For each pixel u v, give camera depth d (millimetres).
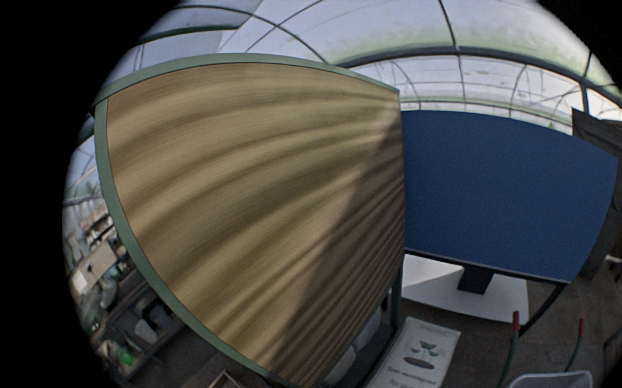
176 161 111
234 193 181
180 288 130
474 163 596
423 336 784
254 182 201
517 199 555
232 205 182
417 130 647
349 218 400
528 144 429
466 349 992
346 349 556
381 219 545
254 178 200
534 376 300
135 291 616
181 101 89
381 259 610
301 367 336
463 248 801
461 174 647
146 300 1356
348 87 296
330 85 257
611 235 591
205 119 122
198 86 96
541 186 467
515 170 510
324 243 344
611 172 185
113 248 601
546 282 603
